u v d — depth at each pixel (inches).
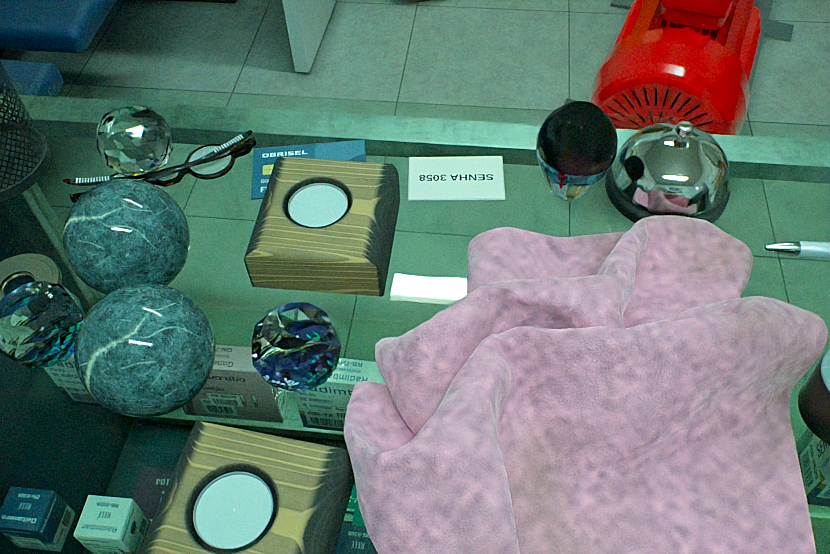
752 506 16.09
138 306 16.29
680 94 59.20
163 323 16.25
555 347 16.01
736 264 19.24
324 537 14.92
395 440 16.99
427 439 14.59
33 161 23.28
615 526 15.92
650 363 15.70
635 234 18.75
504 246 19.51
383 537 15.13
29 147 23.67
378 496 15.01
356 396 17.61
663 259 19.63
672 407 16.07
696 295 18.94
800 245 20.04
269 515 15.01
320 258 18.92
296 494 15.12
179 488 15.27
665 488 16.39
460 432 14.66
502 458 15.13
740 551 15.54
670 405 16.04
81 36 59.95
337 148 23.36
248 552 14.45
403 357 16.74
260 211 20.03
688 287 19.15
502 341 16.41
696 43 60.01
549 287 16.39
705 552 15.54
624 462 16.44
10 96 21.32
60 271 20.66
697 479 16.49
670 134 20.47
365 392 17.71
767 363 16.44
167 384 16.28
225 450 15.74
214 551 15.19
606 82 62.21
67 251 18.49
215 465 15.54
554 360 16.11
